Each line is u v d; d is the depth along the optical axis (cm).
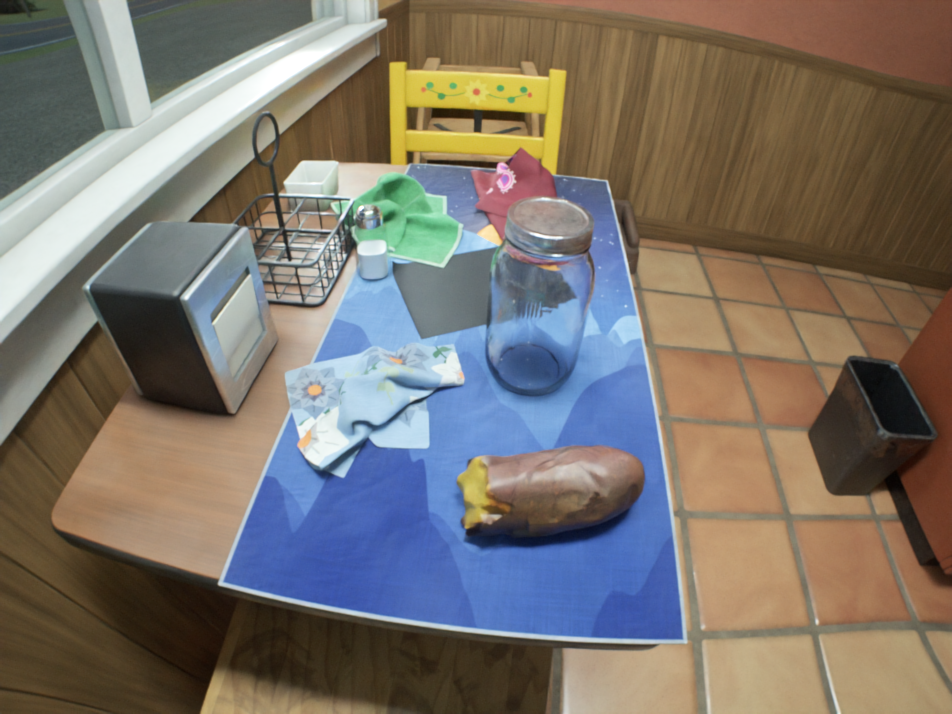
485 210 74.7
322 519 40.0
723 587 107.5
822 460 130.2
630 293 63.7
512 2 160.1
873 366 122.9
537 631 34.0
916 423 109.5
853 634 95.6
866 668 89.7
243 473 42.9
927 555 104.8
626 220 198.0
